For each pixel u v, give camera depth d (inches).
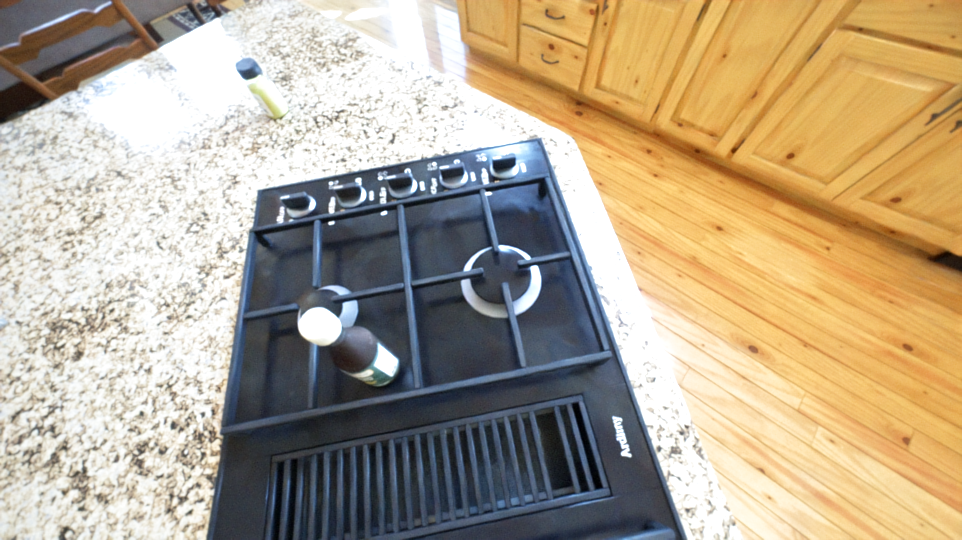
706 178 67.78
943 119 44.18
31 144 28.83
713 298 56.95
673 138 71.45
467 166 24.68
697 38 53.38
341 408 16.27
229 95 30.46
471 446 16.79
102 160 27.65
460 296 20.31
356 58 31.76
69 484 17.52
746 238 61.44
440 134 26.71
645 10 55.22
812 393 49.84
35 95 71.85
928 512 43.58
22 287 22.80
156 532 16.35
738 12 48.49
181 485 17.12
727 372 51.75
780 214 63.18
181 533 16.26
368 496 16.12
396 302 20.39
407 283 18.95
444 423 17.33
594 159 71.60
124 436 18.32
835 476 45.48
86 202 25.77
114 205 25.51
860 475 45.43
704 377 51.62
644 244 62.16
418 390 16.43
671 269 59.71
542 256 19.23
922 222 52.69
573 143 25.47
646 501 15.37
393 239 22.34
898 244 59.21
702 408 49.79
